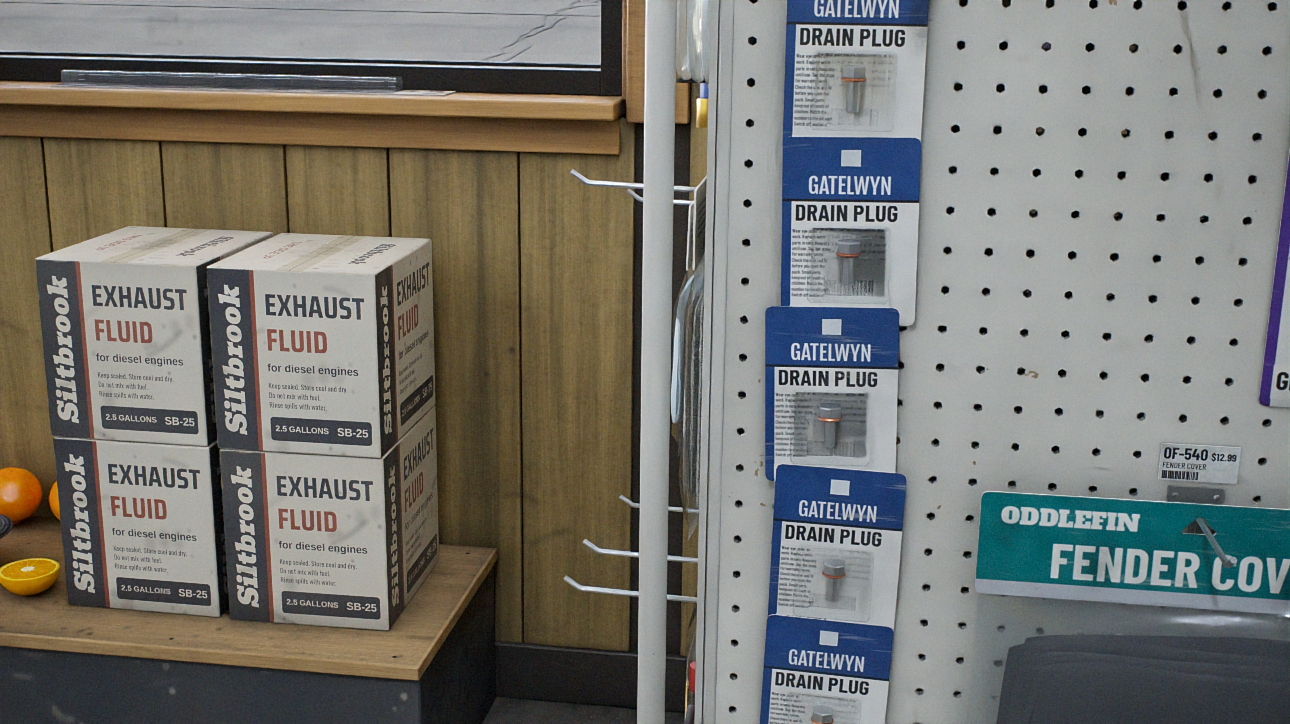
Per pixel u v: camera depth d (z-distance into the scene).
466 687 2.171
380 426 1.932
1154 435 0.970
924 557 1.014
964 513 1.002
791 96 0.945
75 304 1.958
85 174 2.257
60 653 1.987
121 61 2.262
